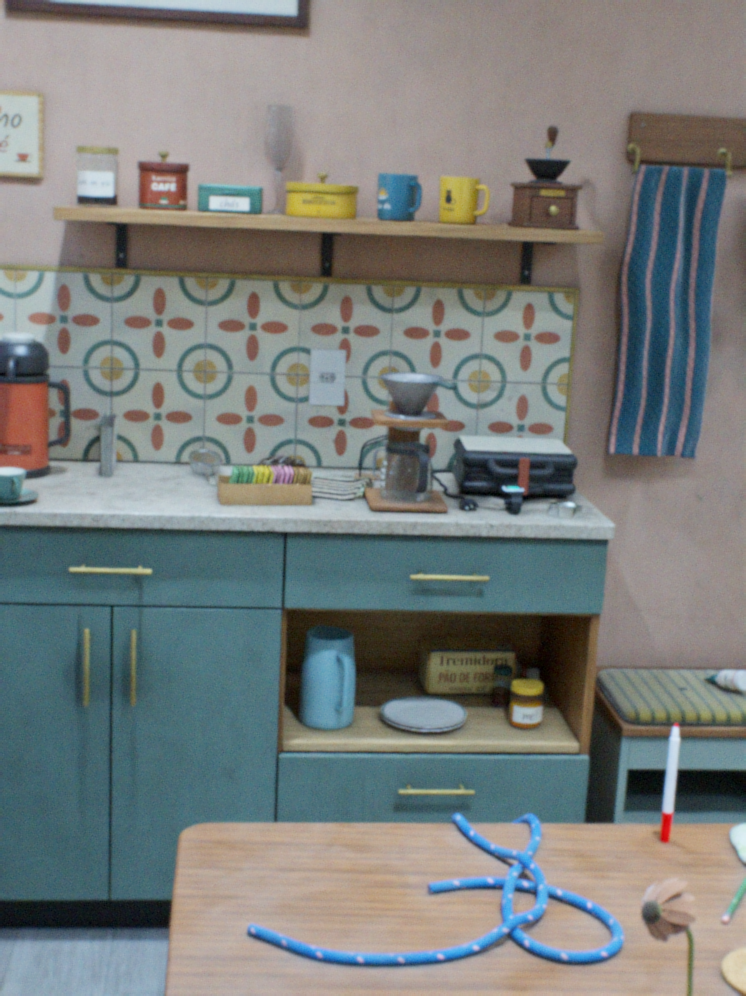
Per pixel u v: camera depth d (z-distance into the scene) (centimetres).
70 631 266.1
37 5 283.1
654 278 301.1
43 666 267.1
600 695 307.9
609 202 304.5
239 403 305.4
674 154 301.6
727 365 314.9
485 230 278.4
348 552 267.9
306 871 156.0
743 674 301.5
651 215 297.9
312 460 309.7
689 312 304.0
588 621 279.5
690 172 297.2
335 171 297.6
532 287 305.8
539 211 281.7
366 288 302.6
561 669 300.9
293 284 301.0
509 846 164.3
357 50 292.7
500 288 305.2
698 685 308.3
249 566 266.6
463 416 310.7
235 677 271.1
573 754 288.7
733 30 299.1
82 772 272.4
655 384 306.1
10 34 285.7
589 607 274.9
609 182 303.5
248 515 263.2
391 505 270.4
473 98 297.0
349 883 153.8
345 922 145.6
